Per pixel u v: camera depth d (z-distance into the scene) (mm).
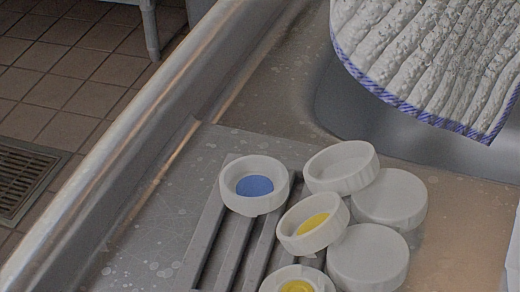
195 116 790
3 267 578
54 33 2658
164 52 2537
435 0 308
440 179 714
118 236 669
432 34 317
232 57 846
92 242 646
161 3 2773
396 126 1203
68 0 2828
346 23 322
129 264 646
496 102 361
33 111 2333
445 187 707
